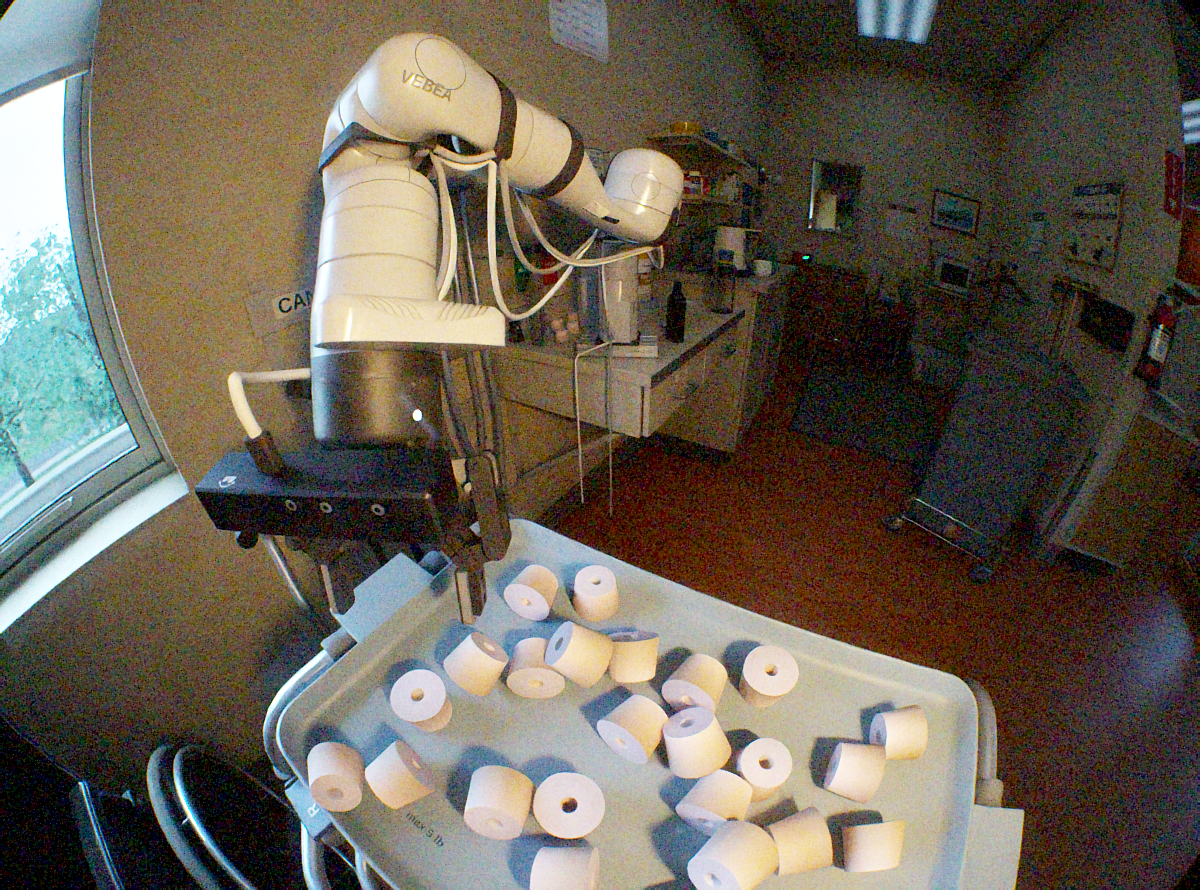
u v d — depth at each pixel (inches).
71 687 9.59
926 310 114.08
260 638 26.02
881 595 47.45
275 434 25.21
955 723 7.39
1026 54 33.74
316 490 5.10
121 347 16.16
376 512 5.25
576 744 8.99
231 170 16.16
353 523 5.39
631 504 68.02
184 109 11.30
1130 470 29.68
